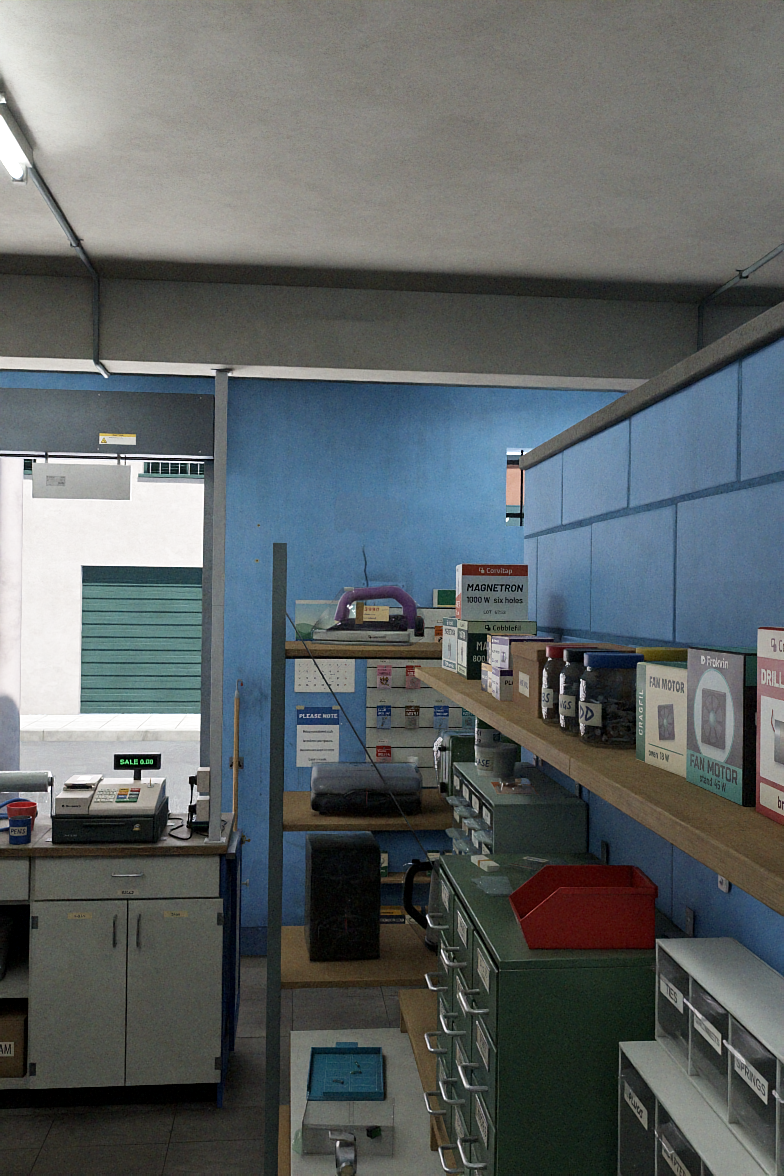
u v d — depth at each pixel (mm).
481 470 5380
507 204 2863
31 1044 3597
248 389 5261
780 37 1995
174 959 3649
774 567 1132
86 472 5078
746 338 1178
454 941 1562
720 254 3254
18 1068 3651
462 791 2225
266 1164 2277
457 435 5369
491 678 1623
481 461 5381
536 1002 1244
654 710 944
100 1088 3685
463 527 5368
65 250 3298
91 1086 3616
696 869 1331
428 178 2692
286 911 5259
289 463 5279
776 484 1130
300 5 1908
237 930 4097
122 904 3632
